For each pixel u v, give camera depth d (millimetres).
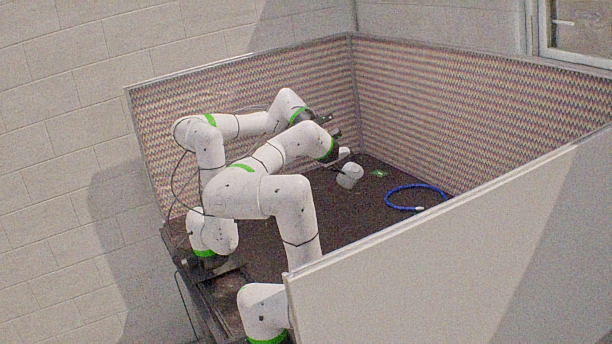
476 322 939
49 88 2187
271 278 1986
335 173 2836
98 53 2251
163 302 2824
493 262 900
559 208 964
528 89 1741
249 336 1500
